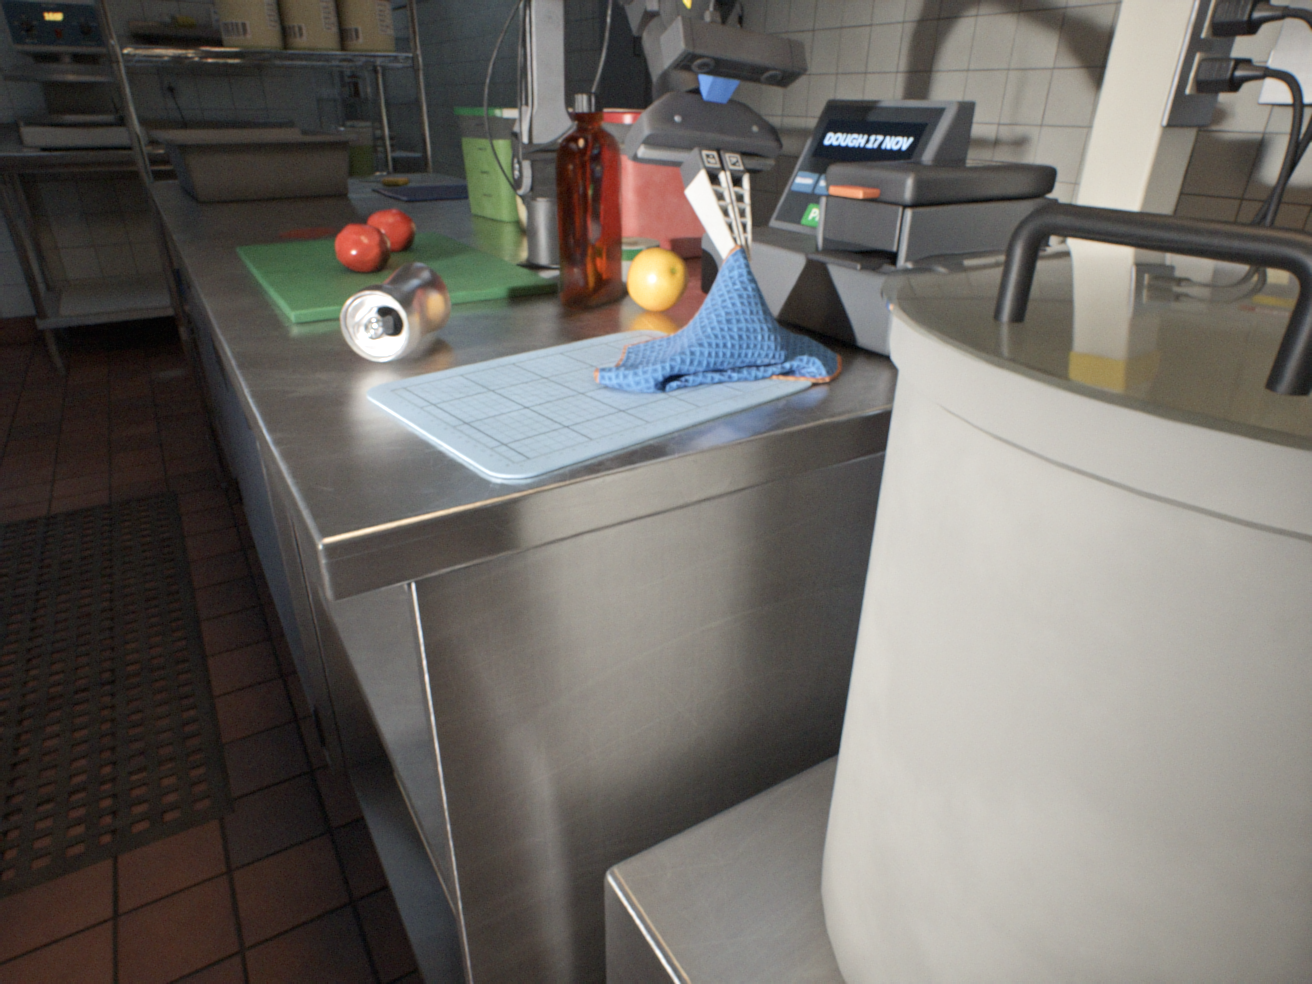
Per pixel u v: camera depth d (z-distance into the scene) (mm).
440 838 738
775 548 613
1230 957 310
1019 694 330
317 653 1179
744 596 616
